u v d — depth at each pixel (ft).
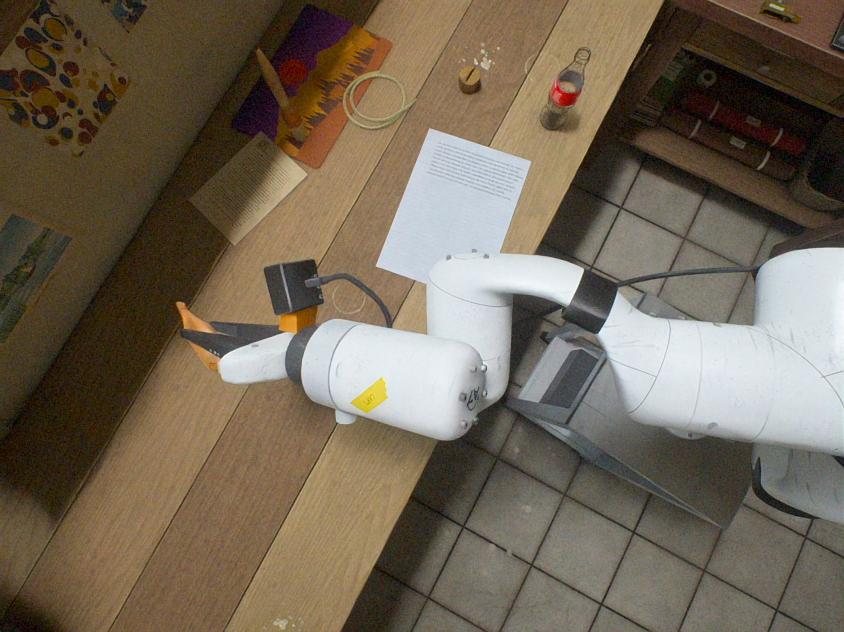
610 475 5.281
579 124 2.742
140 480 2.492
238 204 2.708
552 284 1.020
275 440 2.507
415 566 5.185
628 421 2.814
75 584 2.419
